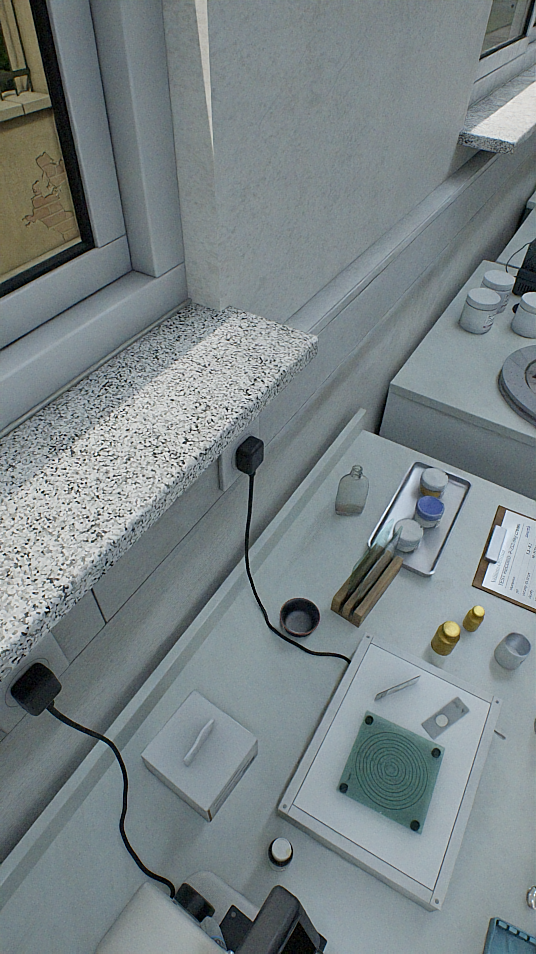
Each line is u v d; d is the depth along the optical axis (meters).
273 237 0.666
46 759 0.704
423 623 0.973
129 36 0.429
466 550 1.083
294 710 0.866
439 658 0.929
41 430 0.491
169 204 0.551
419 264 1.124
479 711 0.819
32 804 0.720
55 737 0.702
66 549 0.405
